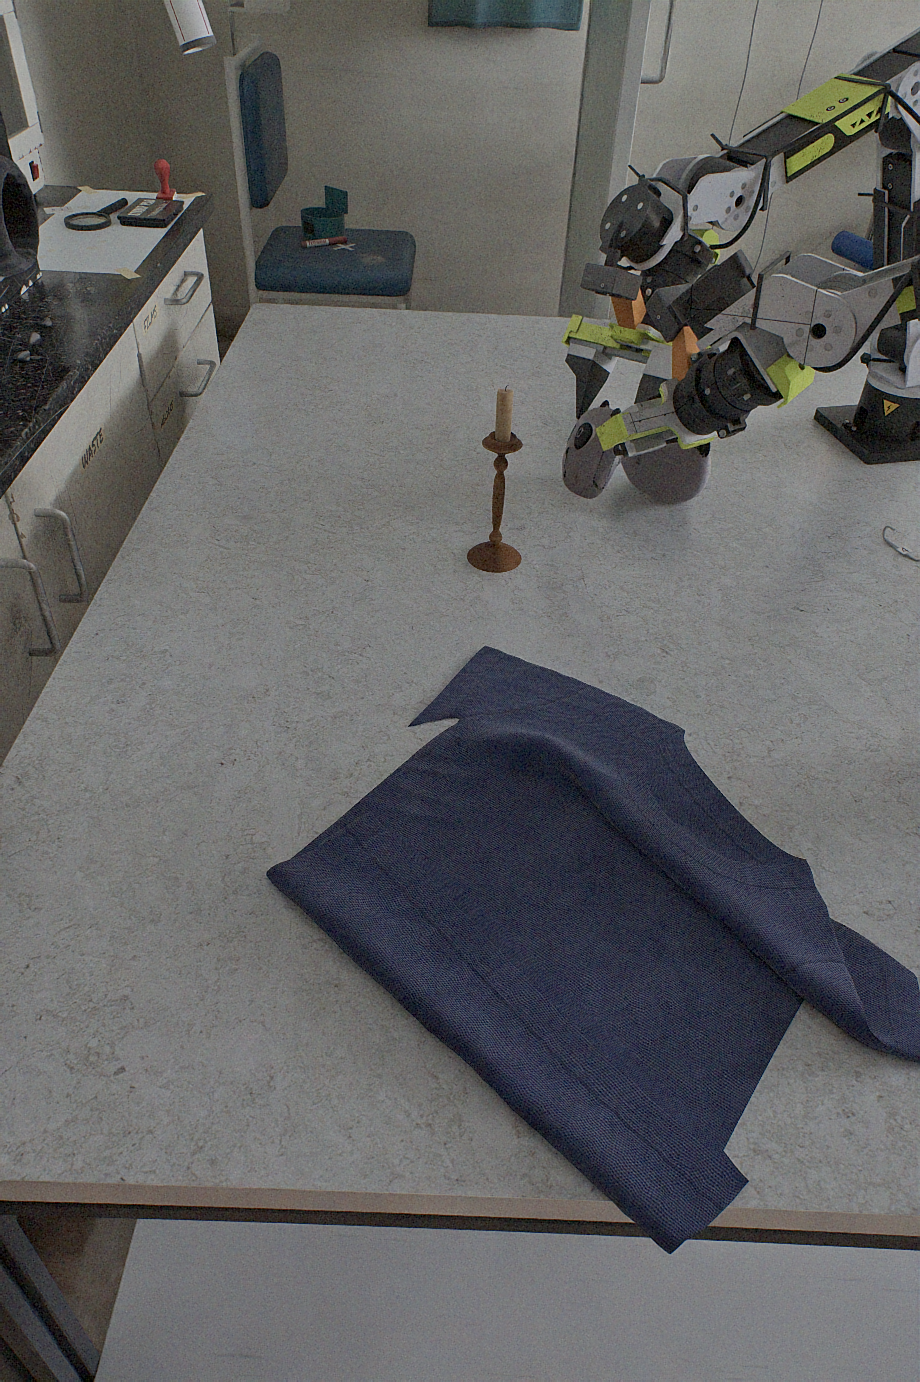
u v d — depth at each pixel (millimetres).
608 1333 949
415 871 711
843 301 721
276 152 2531
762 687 897
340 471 1184
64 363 1159
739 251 774
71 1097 579
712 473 1217
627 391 1400
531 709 858
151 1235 999
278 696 862
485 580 1015
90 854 718
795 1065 612
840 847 752
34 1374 806
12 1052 599
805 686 901
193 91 3015
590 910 694
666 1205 537
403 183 3174
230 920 678
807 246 3293
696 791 790
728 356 800
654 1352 938
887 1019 633
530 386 1401
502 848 735
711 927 687
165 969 647
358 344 1497
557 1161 561
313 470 1183
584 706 864
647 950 670
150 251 1491
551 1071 596
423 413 1319
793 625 974
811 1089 601
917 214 1062
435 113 3046
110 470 1344
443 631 944
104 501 1325
